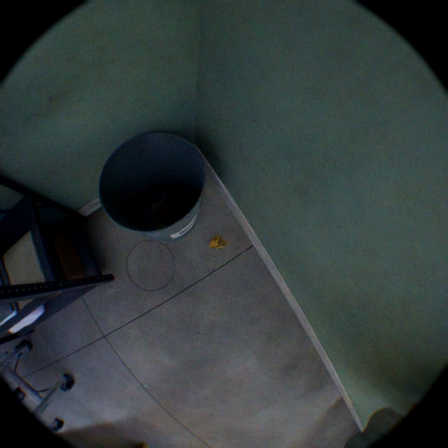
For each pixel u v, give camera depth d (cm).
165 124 76.7
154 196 106.6
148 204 105.2
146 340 91.4
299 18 18.1
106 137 61.3
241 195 90.8
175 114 74.1
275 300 107.1
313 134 35.1
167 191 108.3
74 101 38.1
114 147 69.5
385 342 40.1
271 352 100.4
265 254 102.0
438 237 18.5
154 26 30.8
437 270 19.9
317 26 17.1
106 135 60.4
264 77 35.5
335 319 66.3
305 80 27.6
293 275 85.2
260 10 21.6
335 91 24.1
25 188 46.8
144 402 81.6
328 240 49.8
